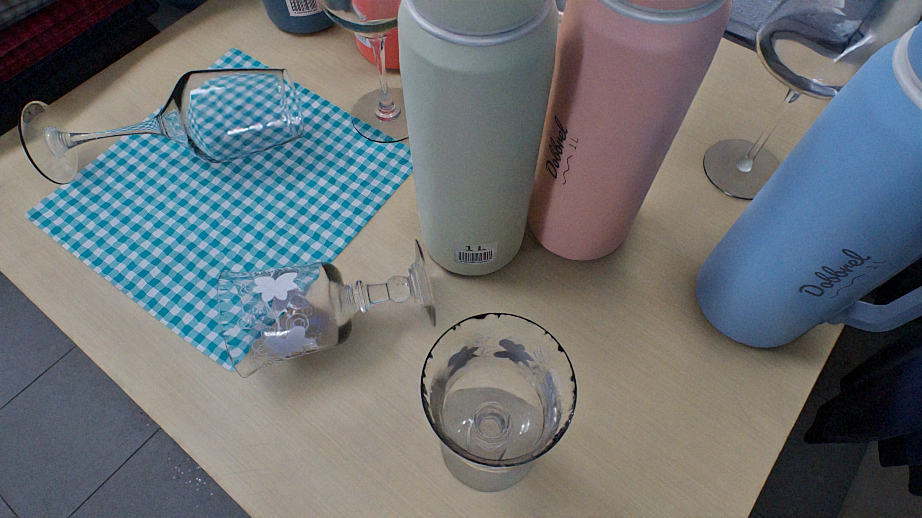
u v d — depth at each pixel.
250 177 0.556
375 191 0.549
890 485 1.030
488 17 0.276
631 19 0.298
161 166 0.564
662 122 0.353
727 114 0.593
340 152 0.572
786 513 1.127
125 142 0.578
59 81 0.624
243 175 0.558
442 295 0.496
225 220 0.533
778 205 0.361
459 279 0.504
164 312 0.490
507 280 0.503
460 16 0.277
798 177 0.340
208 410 0.450
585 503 0.416
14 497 1.152
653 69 0.313
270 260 0.513
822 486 1.151
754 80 0.615
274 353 0.419
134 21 0.666
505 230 0.444
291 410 0.449
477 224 0.423
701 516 0.412
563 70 0.352
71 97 0.610
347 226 0.529
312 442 0.438
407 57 0.316
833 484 1.152
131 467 1.176
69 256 0.517
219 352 0.472
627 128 0.353
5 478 1.169
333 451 0.434
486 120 0.326
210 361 0.469
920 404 0.587
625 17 0.299
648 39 0.301
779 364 0.465
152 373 0.465
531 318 0.485
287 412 0.449
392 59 0.609
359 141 0.578
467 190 0.386
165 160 0.567
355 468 0.428
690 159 0.565
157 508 1.139
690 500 0.417
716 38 0.312
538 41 0.300
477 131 0.333
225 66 0.630
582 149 0.383
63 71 0.630
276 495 0.420
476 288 0.499
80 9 0.598
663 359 0.467
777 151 0.569
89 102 0.606
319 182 0.554
